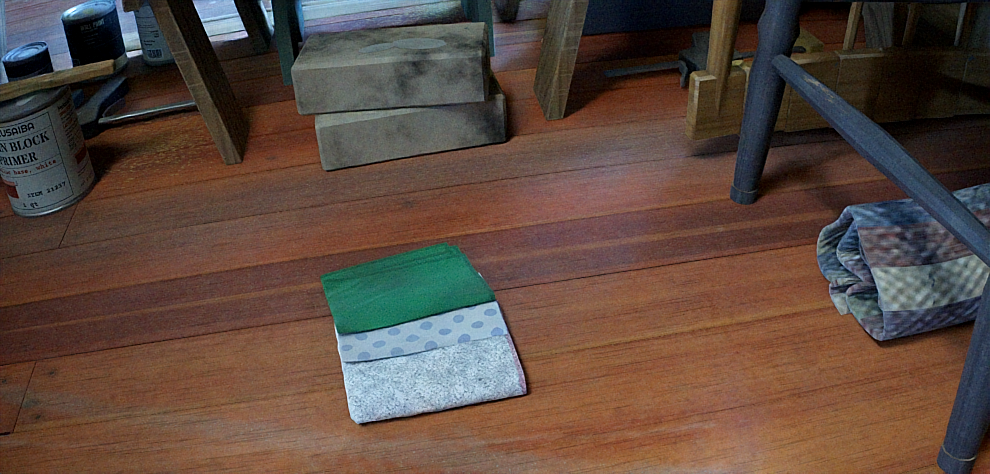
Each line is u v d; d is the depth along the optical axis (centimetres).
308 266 77.0
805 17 129.8
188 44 83.7
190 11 87.0
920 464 59.1
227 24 127.0
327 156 89.4
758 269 77.4
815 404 64.0
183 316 70.9
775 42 74.6
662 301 73.6
